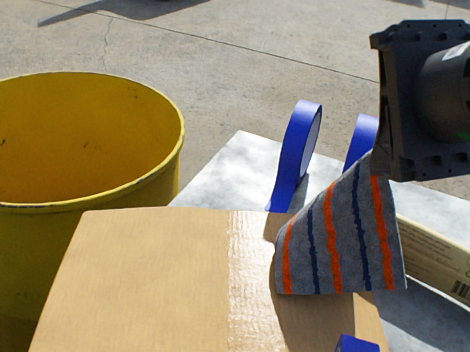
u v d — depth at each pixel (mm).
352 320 433
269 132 1969
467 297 448
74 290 431
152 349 387
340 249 427
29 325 683
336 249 429
